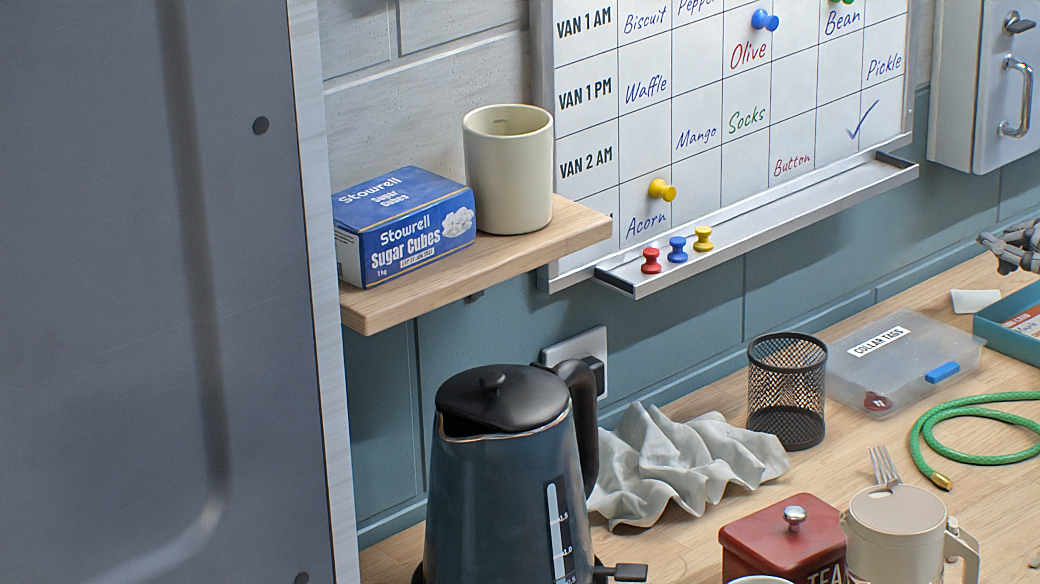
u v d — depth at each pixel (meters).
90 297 1.448
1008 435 2.193
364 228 1.765
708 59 2.128
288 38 1.480
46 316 1.428
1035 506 2.070
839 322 2.432
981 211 2.567
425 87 1.910
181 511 1.565
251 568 1.617
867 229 2.425
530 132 1.896
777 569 1.870
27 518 1.471
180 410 1.533
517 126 1.899
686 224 2.182
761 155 2.232
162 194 1.461
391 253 1.785
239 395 1.554
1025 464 2.141
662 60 2.084
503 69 1.966
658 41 2.071
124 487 1.521
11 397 1.430
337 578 1.702
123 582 1.540
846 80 2.286
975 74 2.359
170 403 1.525
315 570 1.665
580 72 2.014
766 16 2.147
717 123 2.169
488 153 1.834
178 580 1.571
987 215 2.578
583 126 2.040
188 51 1.426
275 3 1.462
